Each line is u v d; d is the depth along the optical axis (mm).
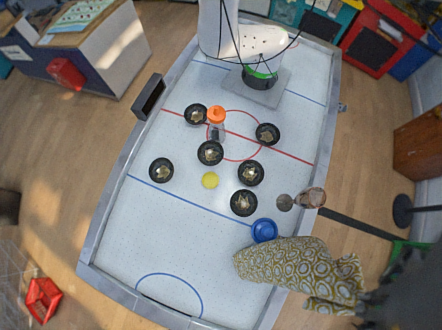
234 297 560
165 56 1709
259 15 1888
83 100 1583
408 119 1649
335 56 775
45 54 993
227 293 563
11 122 1534
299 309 1202
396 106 1680
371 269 1268
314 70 783
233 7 306
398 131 1503
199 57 779
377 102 1668
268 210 631
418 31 901
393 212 1372
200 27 402
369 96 1680
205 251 596
